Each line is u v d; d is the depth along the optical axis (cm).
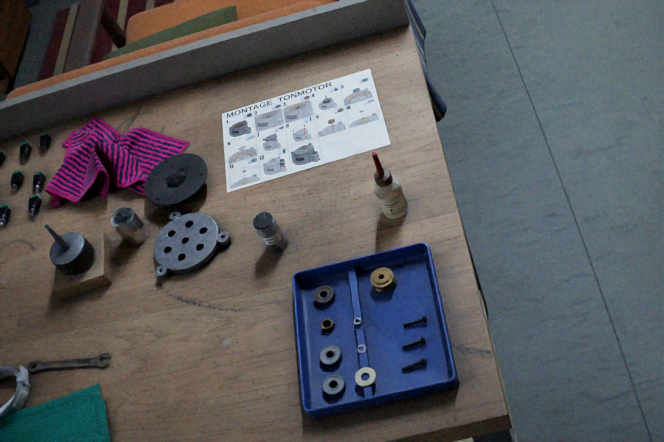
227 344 85.5
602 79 207.2
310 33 113.0
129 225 95.7
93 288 94.9
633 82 203.9
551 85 210.2
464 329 80.1
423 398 76.1
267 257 92.3
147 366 85.9
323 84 109.7
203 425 79.5
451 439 75.5
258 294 89.1
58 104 116.4
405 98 104.2
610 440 145.0
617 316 162.1
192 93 115.5
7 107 115.4
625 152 189.7
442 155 96.2
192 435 79.0
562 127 199.7
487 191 192.2
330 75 110.7
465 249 86.5
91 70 125.4
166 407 81.9
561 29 223.6
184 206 100.8
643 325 159.2
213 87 115.2
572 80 209.6
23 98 115.5
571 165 191.2
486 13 235.7
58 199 106.0
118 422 81.8
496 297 172.5
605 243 174.5
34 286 97.8
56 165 112.5
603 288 167.3
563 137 197.5
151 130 112.3
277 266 91.1
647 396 148.9
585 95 205.0
